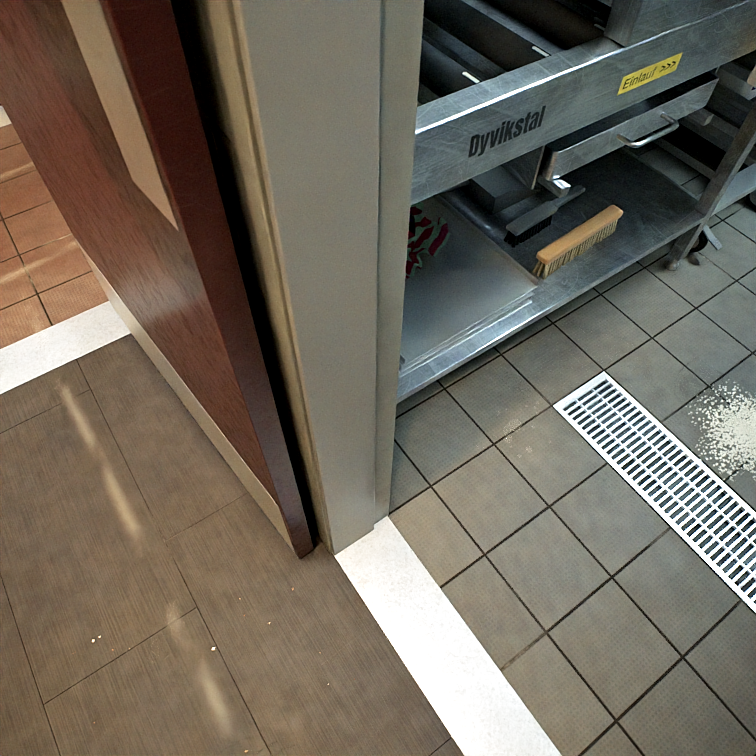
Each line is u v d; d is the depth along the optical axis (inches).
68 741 42.84
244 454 40.43
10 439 56.94
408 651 46.72
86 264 70.37
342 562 50.67
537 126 32.22
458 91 29.14
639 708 44.53
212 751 42.67
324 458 35.26
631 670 46.04
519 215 62.97
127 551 50.94
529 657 46.55
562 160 38.06
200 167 18.10
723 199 69.37
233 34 14.71
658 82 36.28
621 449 57.66
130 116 16.96
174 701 44.48
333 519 44.00
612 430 58.85
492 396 60.42
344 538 48.99
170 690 44.90
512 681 45.56
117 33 14.07
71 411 58.82
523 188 65.38
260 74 15.50
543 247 60.25
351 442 35.92
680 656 46.69
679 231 61.99
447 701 44.74
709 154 84.29
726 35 37.04
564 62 30.88
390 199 22.75
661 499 54.25
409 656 46.51
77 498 53.62
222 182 22.81
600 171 67.48
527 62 32.55
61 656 46.11
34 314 65.89
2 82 37.01
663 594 49.38
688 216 63.30
